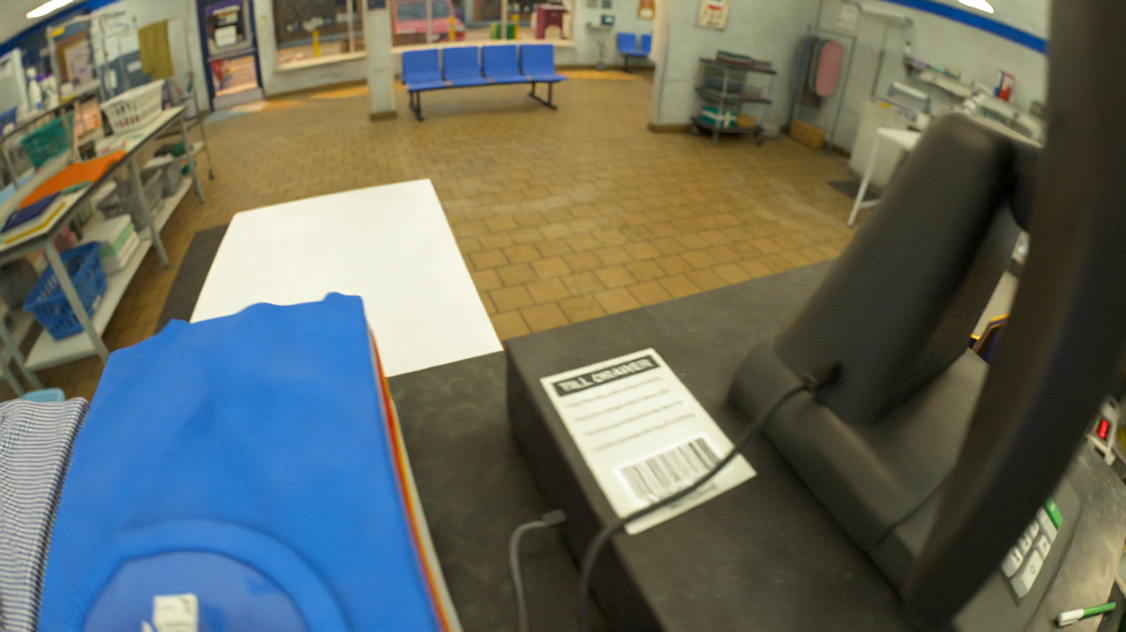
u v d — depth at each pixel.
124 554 0.142
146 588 0.135
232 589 0.151
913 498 0.208
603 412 0.331
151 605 0.129
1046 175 0.085
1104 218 0.052
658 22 4.610
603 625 0.297
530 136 4.699
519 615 0.301
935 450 0.231
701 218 3.320
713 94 4.658
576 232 3.019
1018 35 4.036
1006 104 3.068
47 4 2.825
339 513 0.203
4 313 1.422
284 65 6.593
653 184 3.789
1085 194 0.057
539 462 0.370
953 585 0.094
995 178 0.164
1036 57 2.536
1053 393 0.069
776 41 4.971
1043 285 0.080
